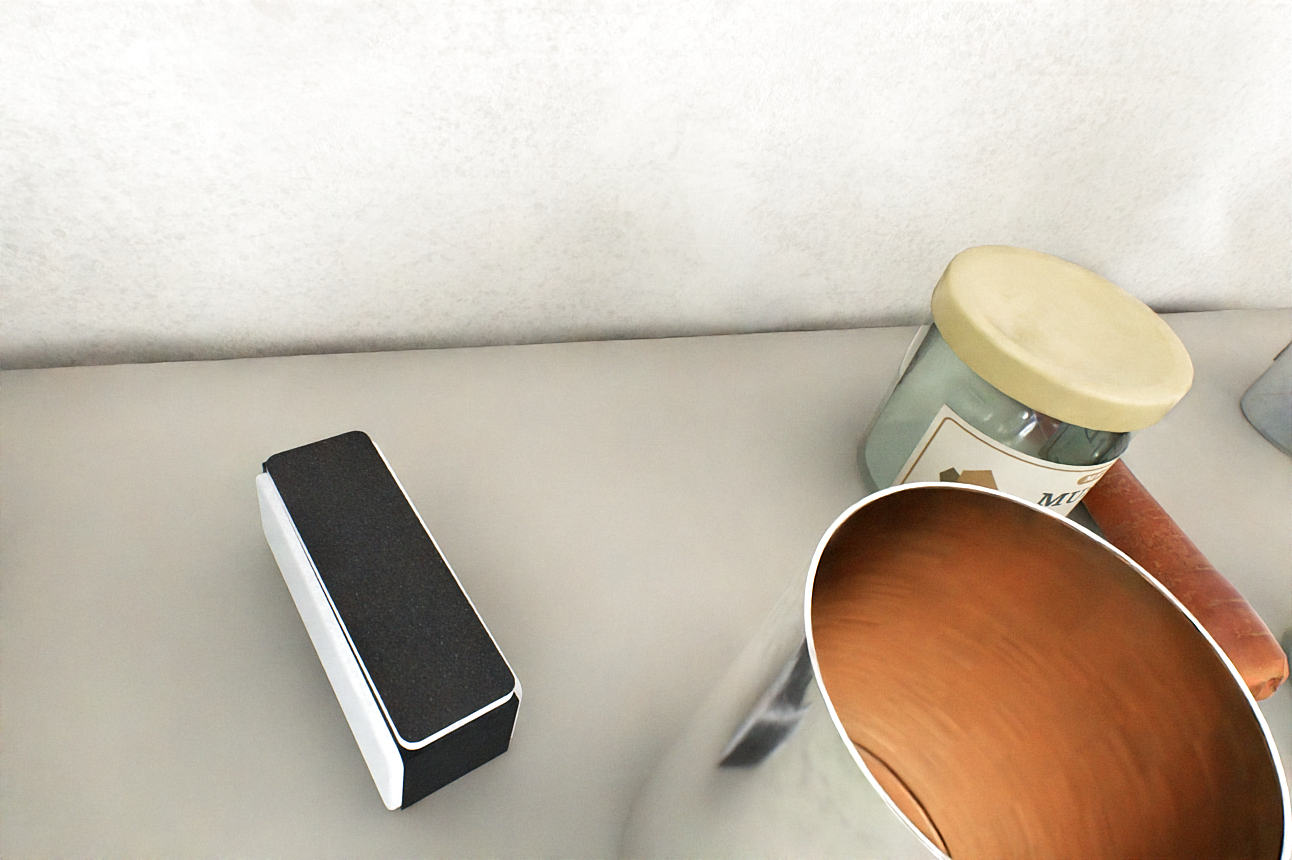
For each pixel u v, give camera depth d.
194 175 0.263
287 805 0.195
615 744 0.223
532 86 0.278
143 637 0.217
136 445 0.260
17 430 0.254
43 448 0.252
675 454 0.308
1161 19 0.345
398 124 0.272
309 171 0.274
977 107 0.347
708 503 0.294
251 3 0.234
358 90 0.261
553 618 0.247
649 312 0.370
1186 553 0.291
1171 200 0.434
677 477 0.300
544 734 0.221
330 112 0.263
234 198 0.272
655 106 0.298
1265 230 0.483
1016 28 0.324
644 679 0.239
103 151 0.249
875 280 0.404
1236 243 0.483
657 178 0.320
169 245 0.277
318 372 0.299
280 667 0.219
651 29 0.277
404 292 0.320
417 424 0.291
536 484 0.283
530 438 0.298
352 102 0.263
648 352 0.349
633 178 0.317
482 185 0.298
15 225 0.256
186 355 0.309
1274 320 0.502
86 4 0.222
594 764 0.218
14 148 0.241
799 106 0.318
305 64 0.250
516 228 0.316
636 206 0.327
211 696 0.210
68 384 0.271
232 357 0.316
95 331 0.290
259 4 0.235
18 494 0.239
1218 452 0.386
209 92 0.247
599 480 0.291
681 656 0.247
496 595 0.248
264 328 0.312
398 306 0.324
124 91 0.240
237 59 0.243
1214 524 0.347
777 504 0.301
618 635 0.247
